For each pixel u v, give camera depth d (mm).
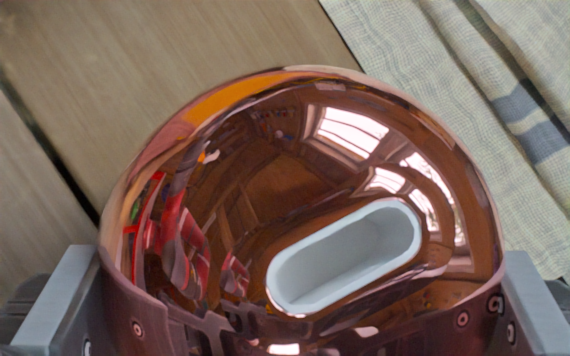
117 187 146
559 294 146
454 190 136
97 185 300
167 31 311
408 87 324
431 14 324
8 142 296
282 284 142
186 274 127
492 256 139
